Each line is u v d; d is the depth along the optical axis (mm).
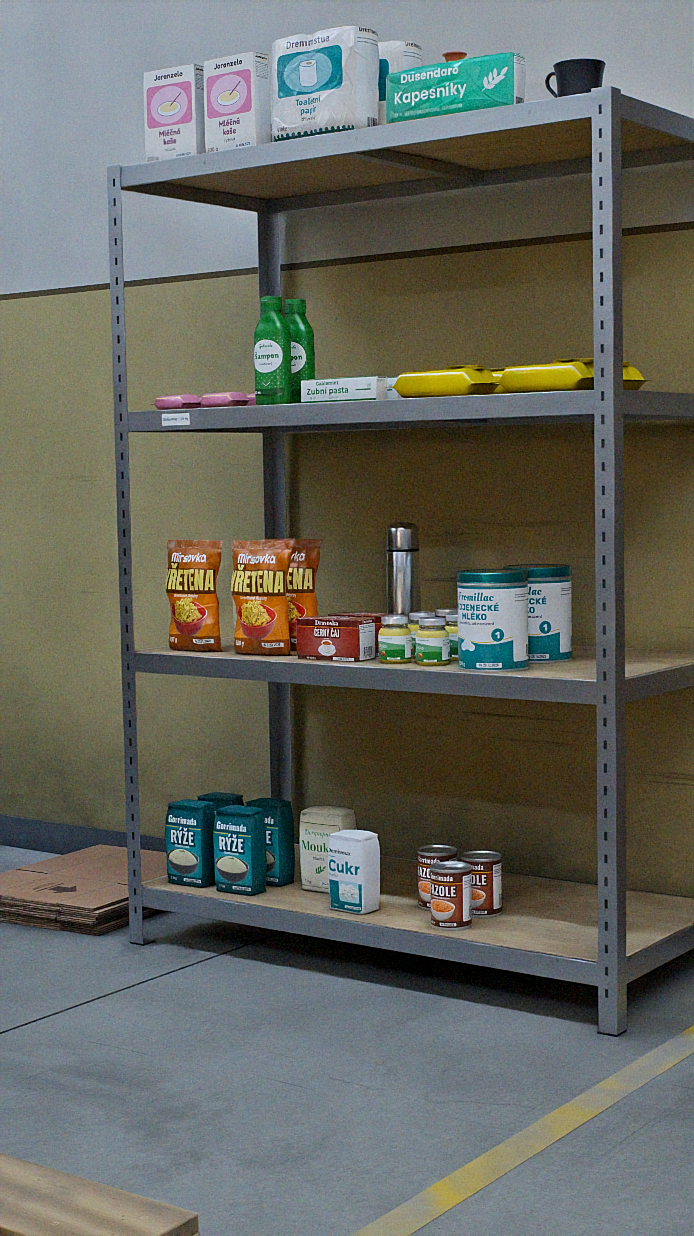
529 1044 2916
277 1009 3133
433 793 3765
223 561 4057
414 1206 2283
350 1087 2730
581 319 3469
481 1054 2872
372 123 3181
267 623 3381
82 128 4209
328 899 3432
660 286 3364
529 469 3565
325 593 3892
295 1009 3131
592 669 3075
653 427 3396
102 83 4161
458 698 3709
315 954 3484
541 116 2894
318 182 3618
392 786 3827
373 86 3177
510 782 3650
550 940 3104
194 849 3538
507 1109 2623
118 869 3998
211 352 4029
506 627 3059
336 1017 3081
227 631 4067
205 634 3484
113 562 4261
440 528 3702
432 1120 2585
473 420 3520
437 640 3165
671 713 3422
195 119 3399
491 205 3568
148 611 4207
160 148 3450
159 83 3438
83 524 4310
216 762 4118
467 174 3472
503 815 3666
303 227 3849
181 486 4114
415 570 3446
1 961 3476
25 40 4298
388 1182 2363
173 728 4189
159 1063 2858
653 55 3335
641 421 3410
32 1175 2044
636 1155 2438
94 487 4279
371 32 3165
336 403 3184
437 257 3653
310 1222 2242
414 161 3322
